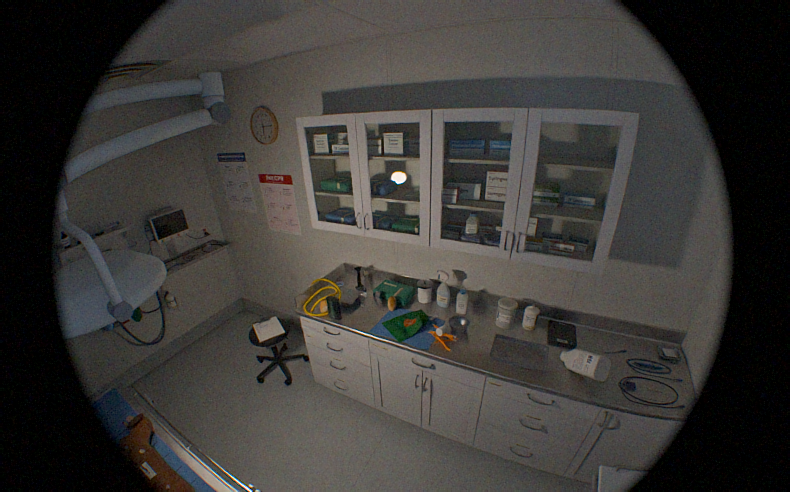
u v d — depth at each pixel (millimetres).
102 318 676
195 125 1040
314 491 1754
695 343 1381
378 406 2191
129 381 2510
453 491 1733
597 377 1315
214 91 1065
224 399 2426
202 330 3222
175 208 2665
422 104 1743
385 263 2370
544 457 1646
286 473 1861
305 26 1381
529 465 1733
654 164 1322
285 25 1332
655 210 1398
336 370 2245
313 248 2685
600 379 1323
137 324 2564
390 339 1799
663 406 1204
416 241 1771
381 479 1828
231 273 3482
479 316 1968
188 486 936
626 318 1679
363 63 1795
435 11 1257
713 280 1312
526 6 1145
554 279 1803
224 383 2590
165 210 2674
